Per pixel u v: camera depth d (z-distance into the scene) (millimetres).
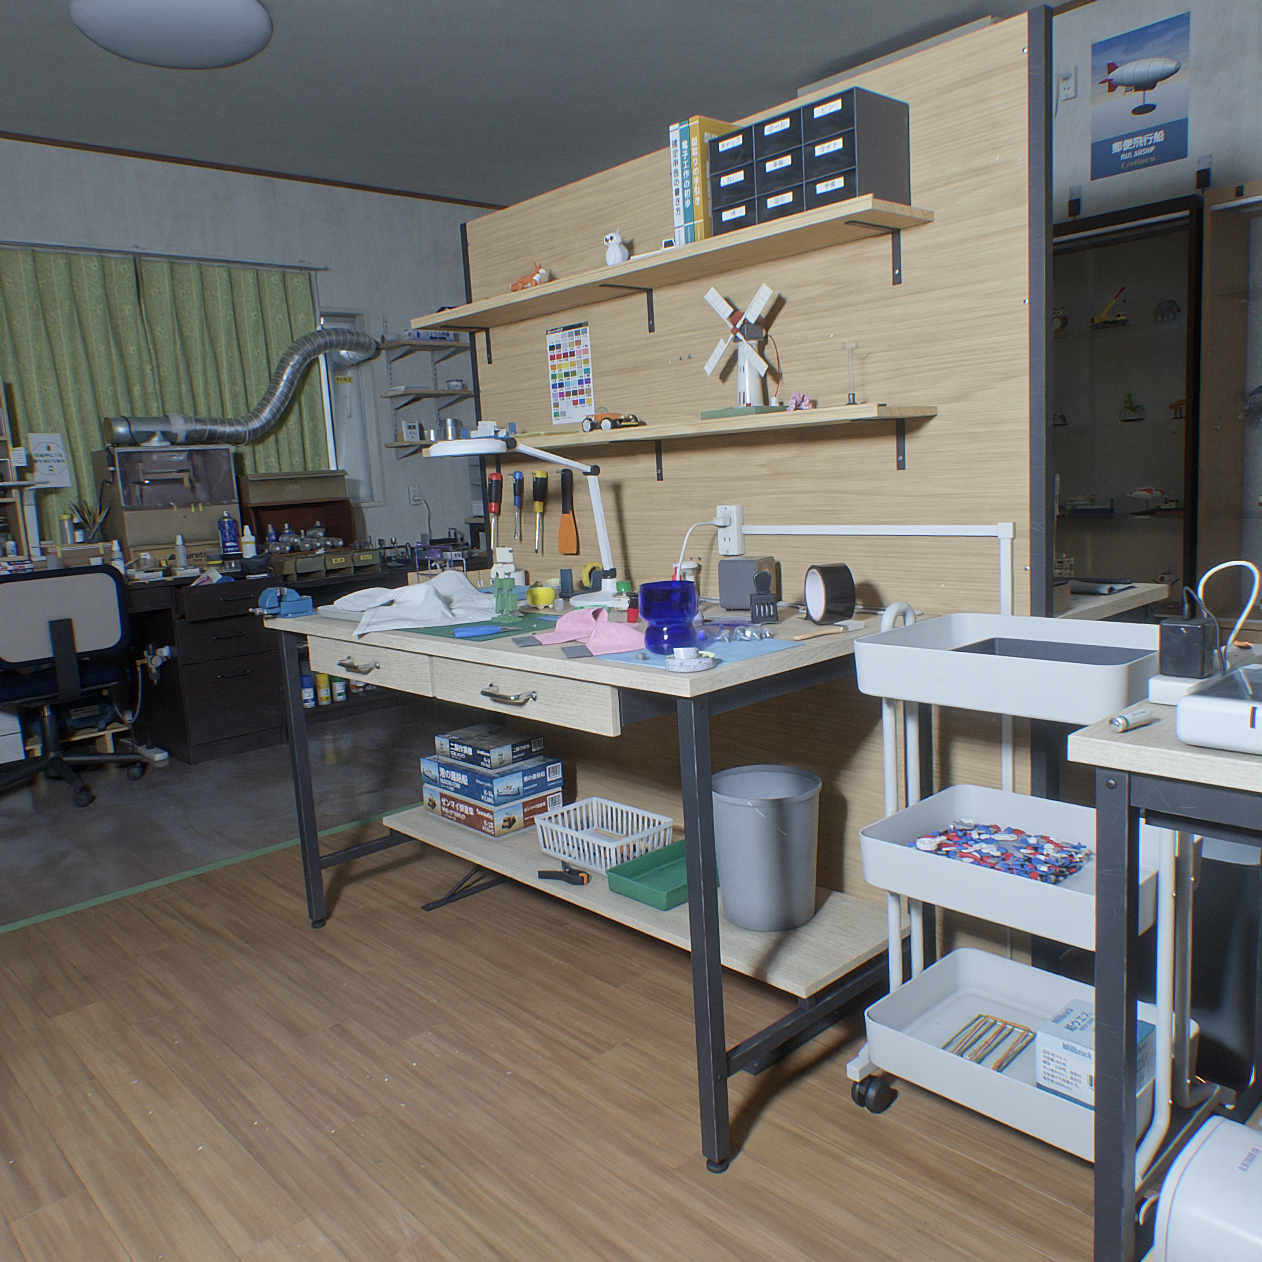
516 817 2331
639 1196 1446
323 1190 1498
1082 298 3514
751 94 4100
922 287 1684
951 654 1344
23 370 4066
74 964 2279
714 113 4297
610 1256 1339
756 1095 1659
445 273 5362
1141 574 3504
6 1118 1722
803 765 2014
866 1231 1355
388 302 5157
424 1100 1701
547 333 2381
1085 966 2002
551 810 2396
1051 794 1668
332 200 4925
